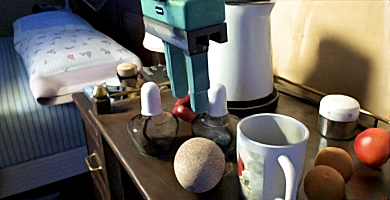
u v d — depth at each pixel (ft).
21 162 4.185
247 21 1.918
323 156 1.414
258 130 1.445
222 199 1.402
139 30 4.974
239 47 1.960
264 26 1.966
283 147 1.181
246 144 1.244
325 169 1.298
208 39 1.052
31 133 4.094
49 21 6.272
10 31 10.131
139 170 1.610
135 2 4.809
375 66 2.020
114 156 2.372
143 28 4.811
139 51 5.186
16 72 5.023
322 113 1.825
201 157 1.352
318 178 1.273
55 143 4.290
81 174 4.619
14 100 4.023
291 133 1.394
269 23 1.997
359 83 2.146
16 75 4.892
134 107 2.283
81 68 4.410
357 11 2.043
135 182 1.558
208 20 1.027
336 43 2.233
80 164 4.568
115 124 2.060
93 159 3.855
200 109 1.231
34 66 4.302
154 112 1.660
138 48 5.195
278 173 1.227
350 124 1.764
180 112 1.536
